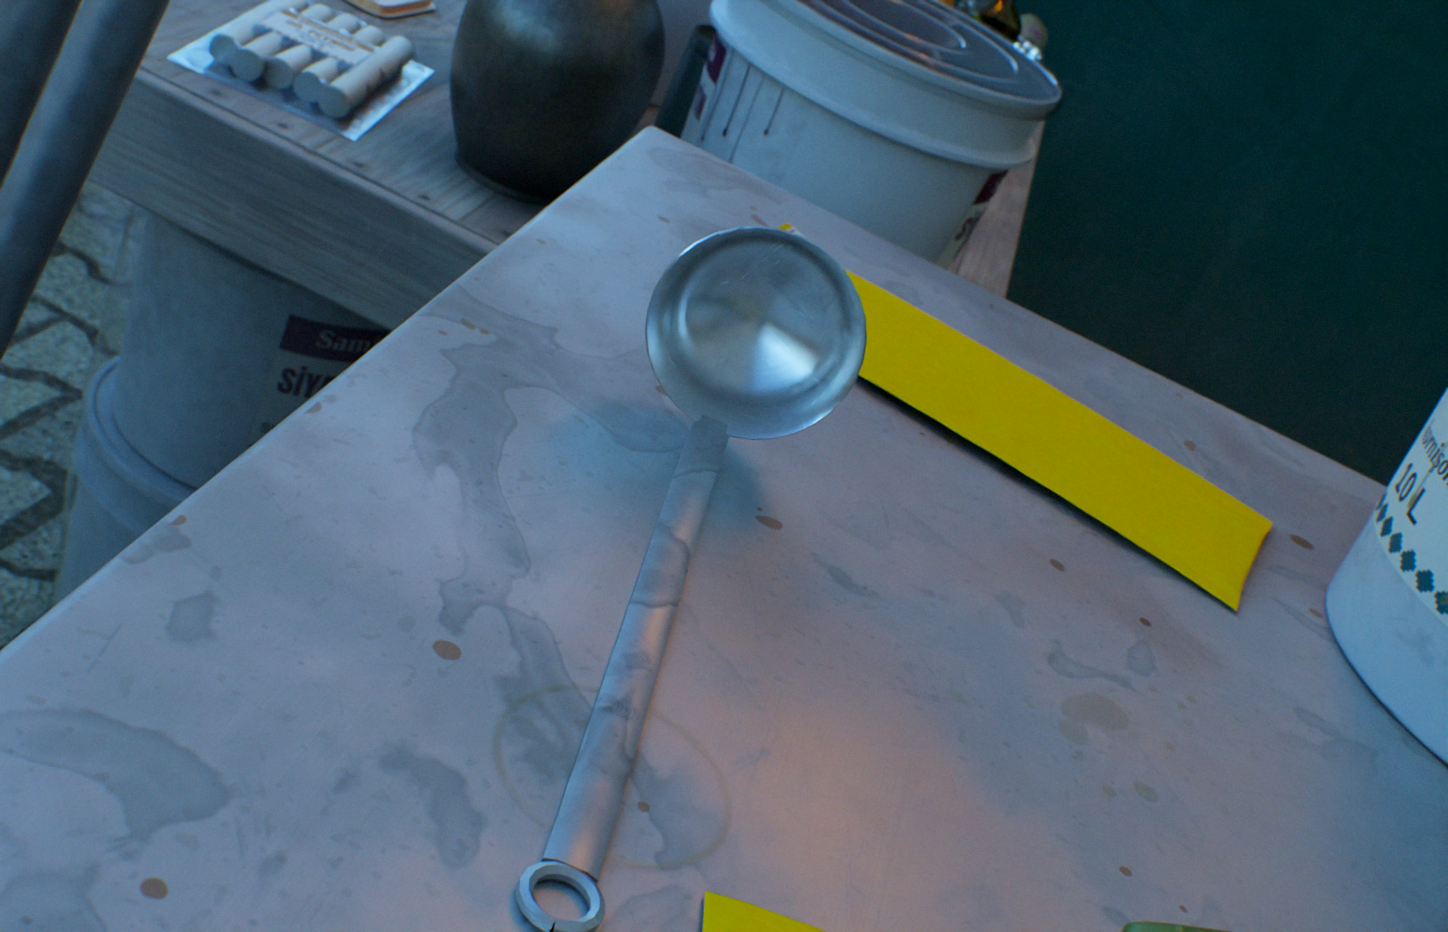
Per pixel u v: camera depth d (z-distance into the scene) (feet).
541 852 1.373
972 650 1.941
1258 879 1.777
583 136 3.978
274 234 3.917
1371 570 2.341
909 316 2.747
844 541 2.038
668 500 1.933
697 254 2.062
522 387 2.036
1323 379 9.498
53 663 1.328
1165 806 1.825
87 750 1.266
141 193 3.953
